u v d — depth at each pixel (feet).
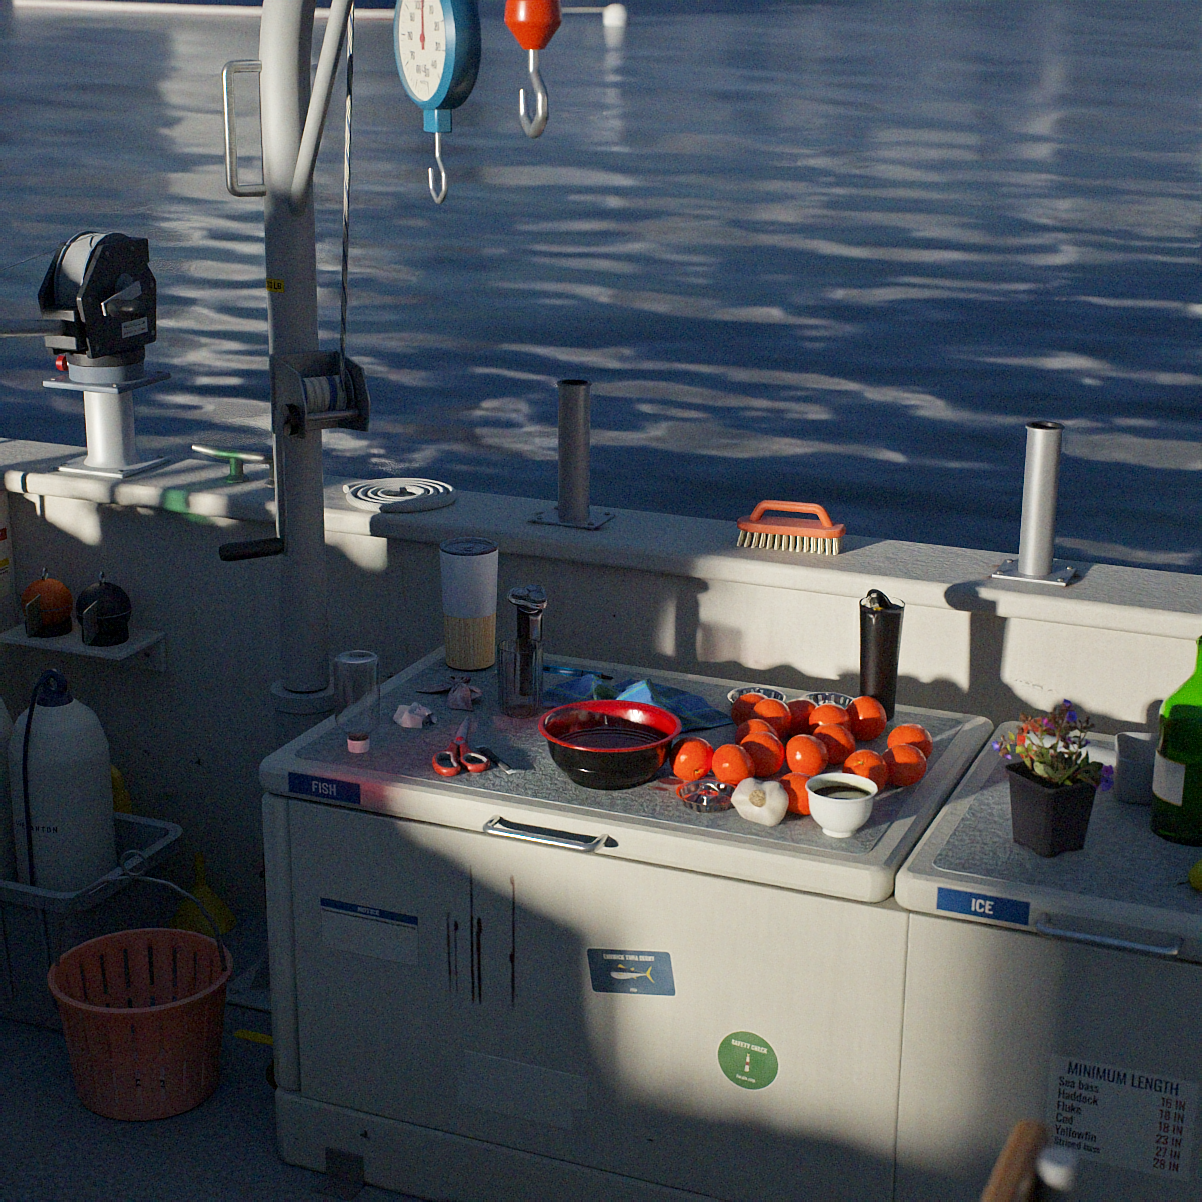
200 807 12.281
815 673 10.482
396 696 9.962
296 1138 9.673
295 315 10.278
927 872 8.097
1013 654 10.042
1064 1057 8.015
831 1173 8.575
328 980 9.346
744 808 8.507
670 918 8.549
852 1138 8.490
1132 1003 7.846
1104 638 9.842
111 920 10.917
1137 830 8.489
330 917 9.241
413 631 11.361
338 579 11.462
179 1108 10.147
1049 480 9.944
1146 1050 7.875
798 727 9.405
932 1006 8.183
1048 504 9.980
